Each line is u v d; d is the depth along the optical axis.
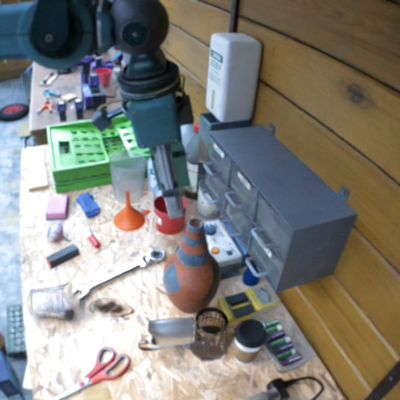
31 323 0.809
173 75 0.492
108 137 1.465
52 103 1.943
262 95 0.864
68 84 2.230
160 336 0.731
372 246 0.616
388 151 0.540
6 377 1.358
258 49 0.808
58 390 0.683
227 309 0.864
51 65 0.443
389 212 0.560
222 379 0.741
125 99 0.505
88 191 1.241
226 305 0.885
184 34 1.262
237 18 0.893
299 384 0.734
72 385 0.698
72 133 1.462
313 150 0.723
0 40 0.416
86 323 0.828
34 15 0.378
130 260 1.003
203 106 1.217
